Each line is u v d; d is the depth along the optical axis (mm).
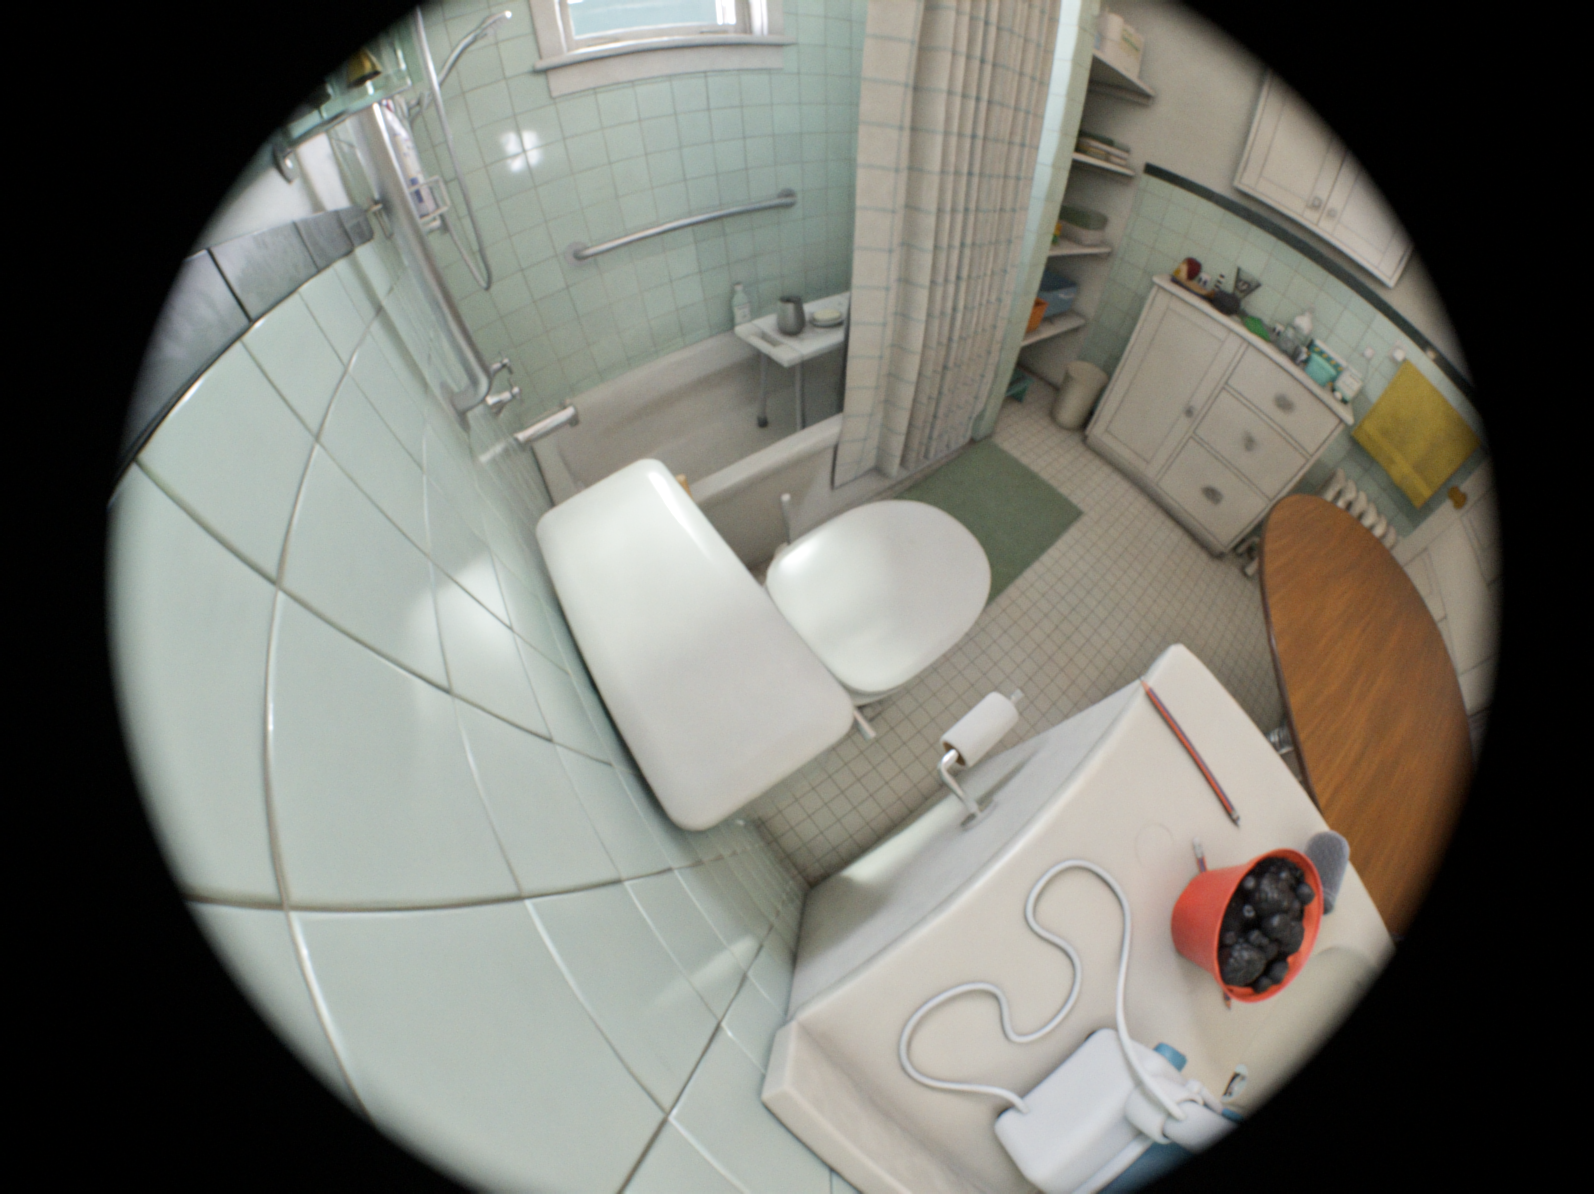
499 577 358
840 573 869
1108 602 1300
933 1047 202
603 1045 100
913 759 1080
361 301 224
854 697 784
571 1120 58
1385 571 452
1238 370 936
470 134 541
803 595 845
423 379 357
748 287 1410
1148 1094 98
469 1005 69
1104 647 1216
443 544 262
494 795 166
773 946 389
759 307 1506
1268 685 1081
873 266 797
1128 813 283
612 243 971
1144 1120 83
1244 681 1103
